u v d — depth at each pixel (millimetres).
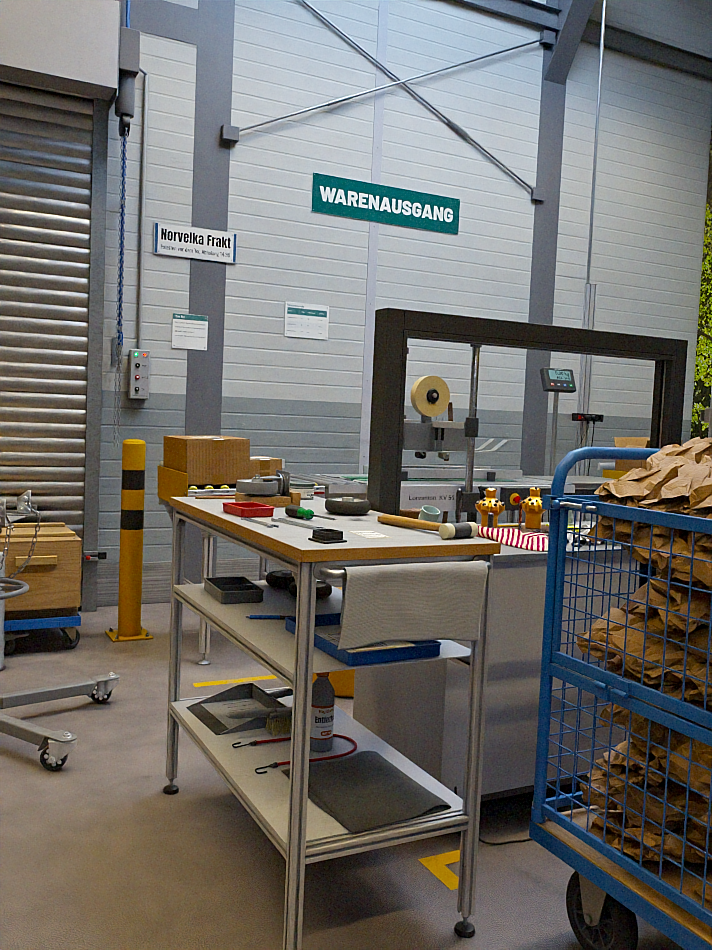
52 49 4317
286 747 2261
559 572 1864
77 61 4374
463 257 5885
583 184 6306
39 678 3620
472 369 4327
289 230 5300
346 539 1840
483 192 5921
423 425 4613
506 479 5036
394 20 5515
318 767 2120
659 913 1594
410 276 5710
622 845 1697
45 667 3774
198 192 5025
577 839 1846
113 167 4802
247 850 2277
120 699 3404
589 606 2552
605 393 6553
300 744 1716
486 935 1946
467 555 1864
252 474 4065
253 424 5290
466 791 1940
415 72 5612
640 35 6382
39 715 3192
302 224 5336
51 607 3959
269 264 5259
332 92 5360
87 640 4234
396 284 5668
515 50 5951
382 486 2478
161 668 3831
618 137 6421
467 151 5836
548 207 6175
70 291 4663
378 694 2678
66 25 4338
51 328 4624
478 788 1926
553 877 2207
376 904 2050
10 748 2878
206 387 5135
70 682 3585
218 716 2456
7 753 2836
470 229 5894
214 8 4986
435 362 5849
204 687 3595
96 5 4395
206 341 5111
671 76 6612
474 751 1913
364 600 1687
